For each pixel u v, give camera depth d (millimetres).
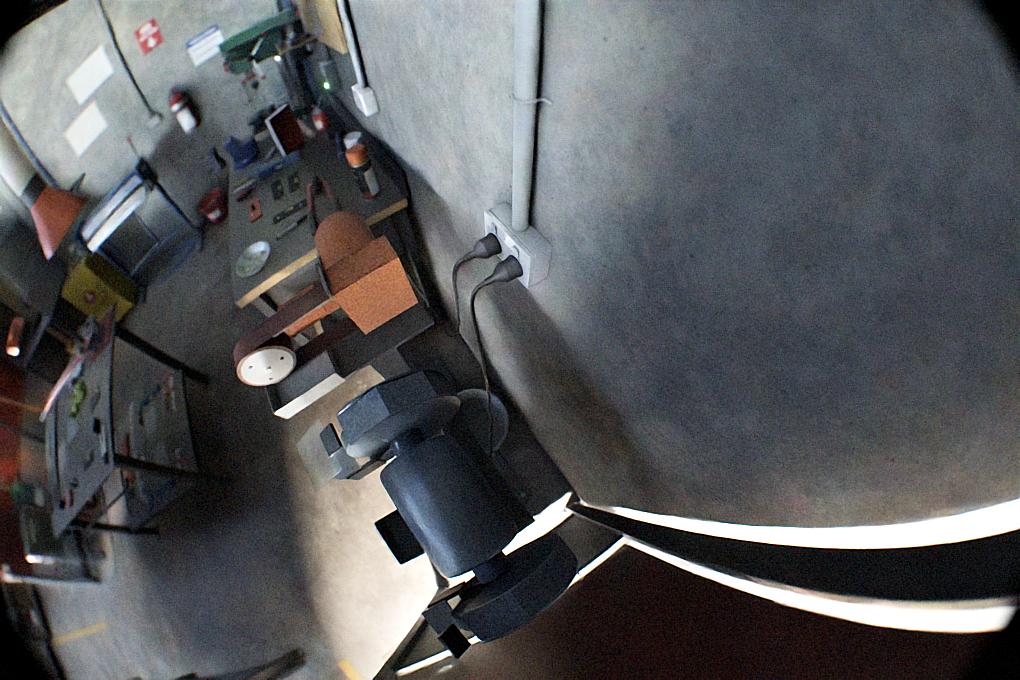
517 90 270
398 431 484
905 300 95
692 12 117
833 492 187
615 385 511
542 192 393
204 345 1724
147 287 1992
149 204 1719
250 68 1063
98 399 645
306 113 1542
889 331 112
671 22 134
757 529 322
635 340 397
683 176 212
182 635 745
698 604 268
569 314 521
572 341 567
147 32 655
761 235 180
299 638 973
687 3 115
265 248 899
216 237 2209
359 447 477
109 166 1131
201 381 1564
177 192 1904
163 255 2165
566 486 1426
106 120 853
